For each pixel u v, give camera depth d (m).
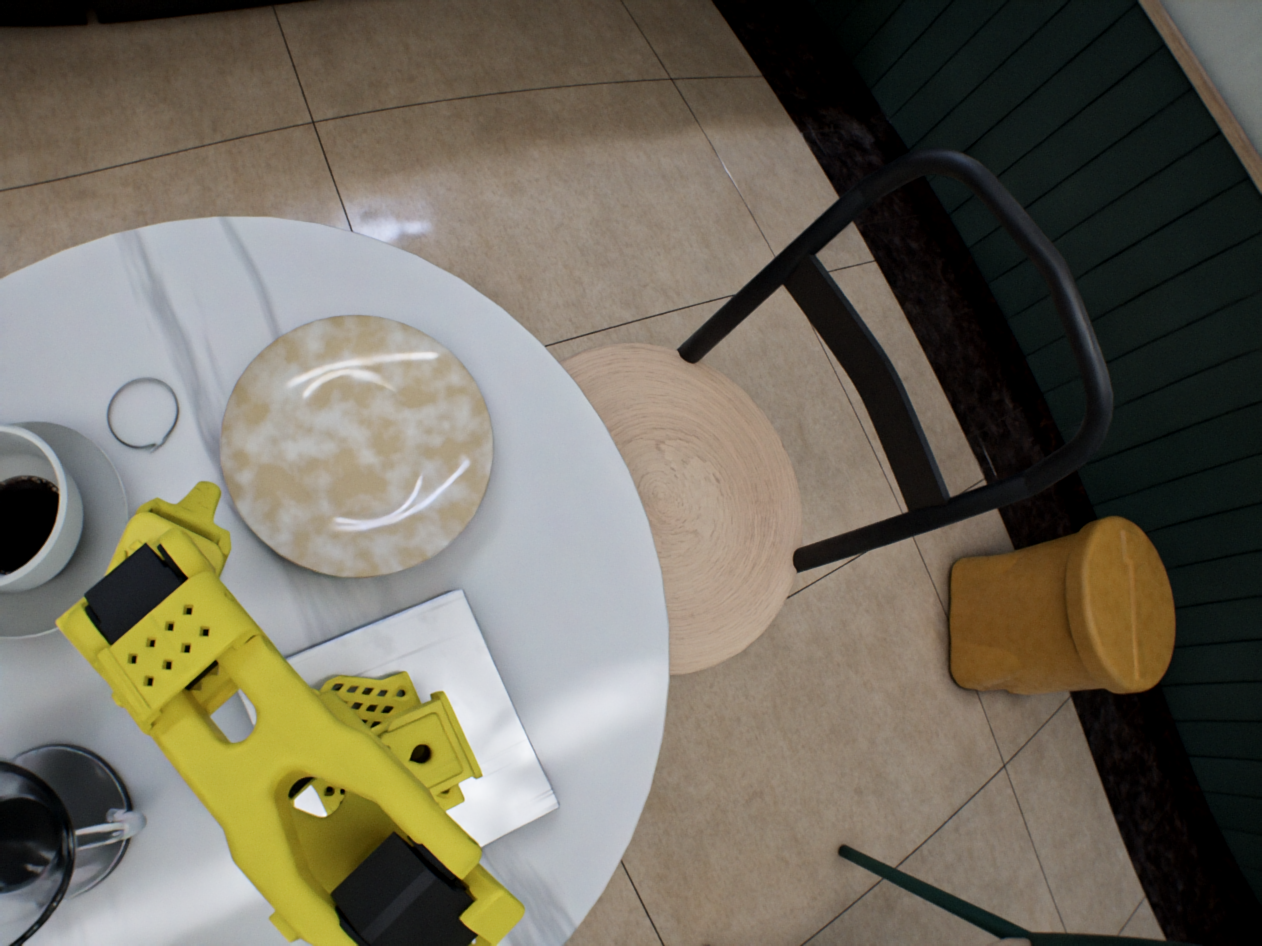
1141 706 1.748
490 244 1.391
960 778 1.446
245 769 0.204
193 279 0.463
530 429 0.524
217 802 0.197
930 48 1.678
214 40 1.298
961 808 1.427
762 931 1.198
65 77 1.163
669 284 1.517
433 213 1.366
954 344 1.814
